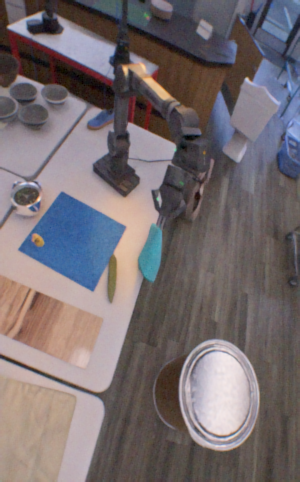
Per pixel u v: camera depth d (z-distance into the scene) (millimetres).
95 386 711
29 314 738
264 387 1743
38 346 707
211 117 3146
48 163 1015
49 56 2002
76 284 828
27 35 1506
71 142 1105
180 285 1910
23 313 734
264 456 1528
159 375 1510
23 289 764
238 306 1984
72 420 654
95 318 795
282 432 1632
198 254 2094
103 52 1659
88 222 942
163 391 1261
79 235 907
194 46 1857
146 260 782
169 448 1401
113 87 724
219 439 922
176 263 1988
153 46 1834
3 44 2072
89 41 1679
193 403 953
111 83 1564
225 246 2225
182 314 1809
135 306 1729
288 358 1909
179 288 1896
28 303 751
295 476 1521
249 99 2130
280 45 5345
